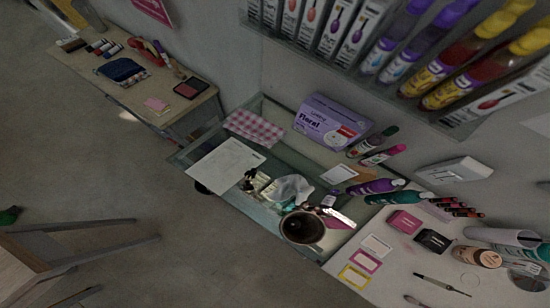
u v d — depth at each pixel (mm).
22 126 1450
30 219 1298
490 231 359
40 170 1375
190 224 1301
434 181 357
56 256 657
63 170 1376
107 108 1490
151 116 592
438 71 175
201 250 1264
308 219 354
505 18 133
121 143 1427
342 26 190
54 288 1206
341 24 188
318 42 235
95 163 1390
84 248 1260
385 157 361
